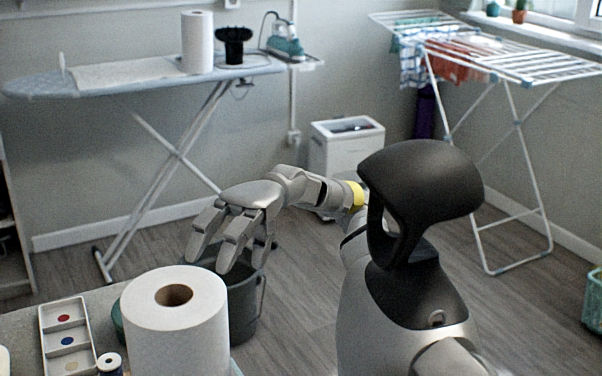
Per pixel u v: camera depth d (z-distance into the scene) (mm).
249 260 2319
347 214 1008
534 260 2812
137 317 638
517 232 3047
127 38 2576
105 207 2858
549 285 2629
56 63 2467
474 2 3054
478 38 2875
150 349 636
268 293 2530
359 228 876
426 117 3527
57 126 2578
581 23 2679
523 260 2782
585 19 2656
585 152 2725
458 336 647
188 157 2977
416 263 662
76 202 2770
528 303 2508
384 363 662
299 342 2257
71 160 2674
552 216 2976
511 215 3210
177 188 3019
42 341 897
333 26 3089
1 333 936
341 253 851
